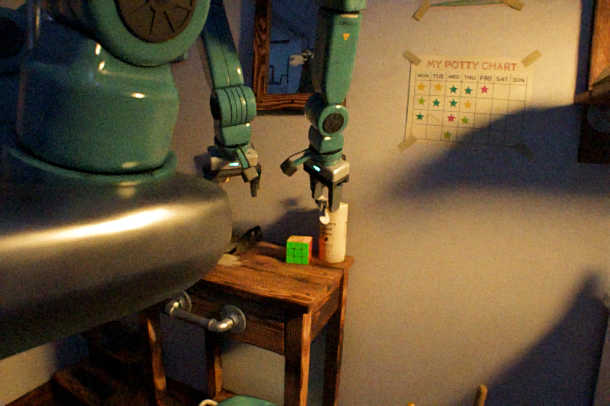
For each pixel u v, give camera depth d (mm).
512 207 740
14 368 1055
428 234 823
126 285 234
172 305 713
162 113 272
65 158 235
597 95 534
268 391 1080
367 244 888
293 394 663
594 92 546
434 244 820
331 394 929
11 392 1049
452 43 749
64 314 201
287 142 944
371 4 809
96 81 222
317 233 940
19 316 177
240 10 955
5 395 1033
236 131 608
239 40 967
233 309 687
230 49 580
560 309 717
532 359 752
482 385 728
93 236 211
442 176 795
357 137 866
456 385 833
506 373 779
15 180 234
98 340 1207
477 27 722
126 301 242
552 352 732
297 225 962
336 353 906
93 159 242
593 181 666
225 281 696
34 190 213
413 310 858
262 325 669
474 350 806
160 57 256
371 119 846
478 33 723
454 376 833
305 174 934
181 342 1215
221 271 749
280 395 1062
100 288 217
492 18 707
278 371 1052
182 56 1032
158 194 265
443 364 841
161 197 264
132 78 247
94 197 227
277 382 1060
